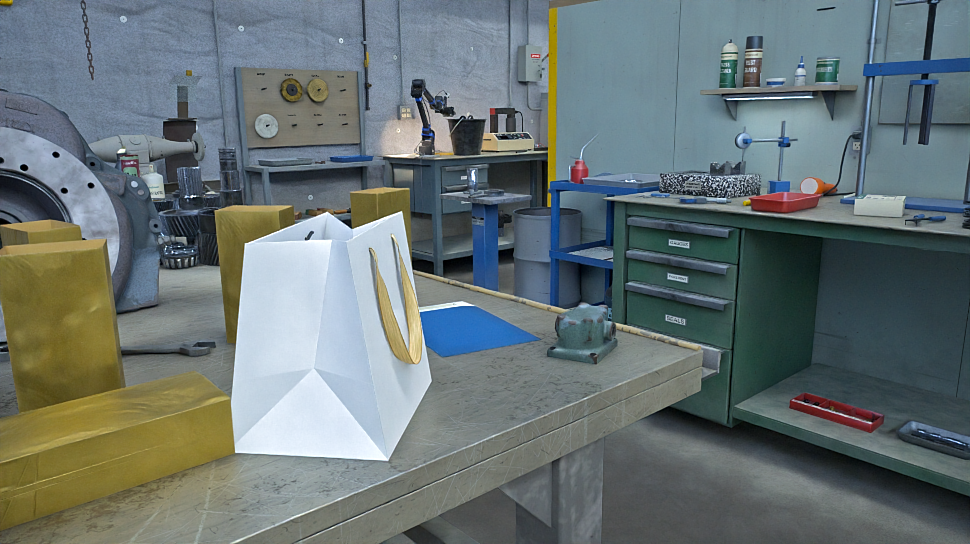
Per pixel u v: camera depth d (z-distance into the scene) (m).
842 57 2.605
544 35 6.372
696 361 1.027
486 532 1.994
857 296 2.693
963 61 2.114
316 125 4.973
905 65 2.232
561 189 3.138
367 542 0.673
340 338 0.718
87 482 0.640
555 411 0.830
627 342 1.075
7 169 1.139
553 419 0.830
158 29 4.244
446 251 5.216
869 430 2.180
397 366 0.780
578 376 0.937
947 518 2.030
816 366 2.757
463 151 5.200
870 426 2.177
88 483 0.640
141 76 4.221
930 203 2.212
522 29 6.184
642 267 2.570
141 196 1.388
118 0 4.081
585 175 3.169
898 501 2.123
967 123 2.325
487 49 5.965
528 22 6.160
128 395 0.718
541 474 1.016
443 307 1.284
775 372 2.573
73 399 0.771
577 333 0.989
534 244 3.479
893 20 2.443
